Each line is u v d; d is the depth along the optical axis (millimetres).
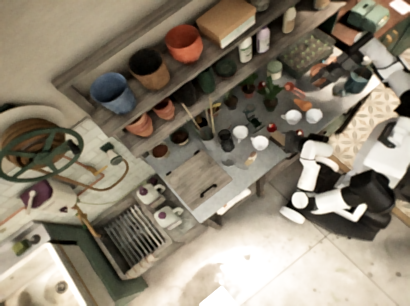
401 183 1188
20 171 1098
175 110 1560
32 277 1941
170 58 1311
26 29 923
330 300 2172
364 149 1185
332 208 1212
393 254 2209
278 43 1601
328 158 2546
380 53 1173
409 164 1088
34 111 1098
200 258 2432
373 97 2675
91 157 1631
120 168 1919
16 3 852
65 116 1212
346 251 2269
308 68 1869
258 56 1593
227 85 1561
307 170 1326
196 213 1708
